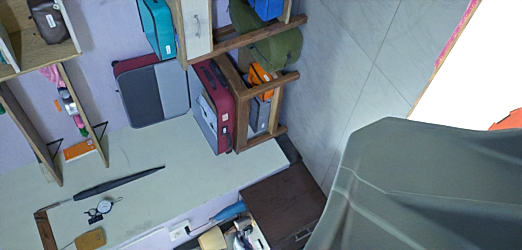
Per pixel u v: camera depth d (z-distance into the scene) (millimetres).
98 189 2906
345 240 69
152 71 2741
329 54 2321
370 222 72
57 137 2992
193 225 3178
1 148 2814
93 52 2577
